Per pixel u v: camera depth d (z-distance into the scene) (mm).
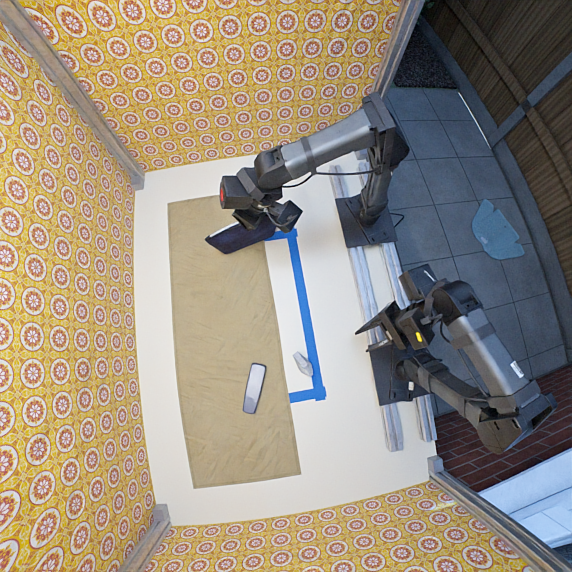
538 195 1726
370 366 778
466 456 988
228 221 875
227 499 681
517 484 631
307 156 445
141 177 886
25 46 398
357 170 927
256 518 669
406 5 451
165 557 516
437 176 1944
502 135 1881
